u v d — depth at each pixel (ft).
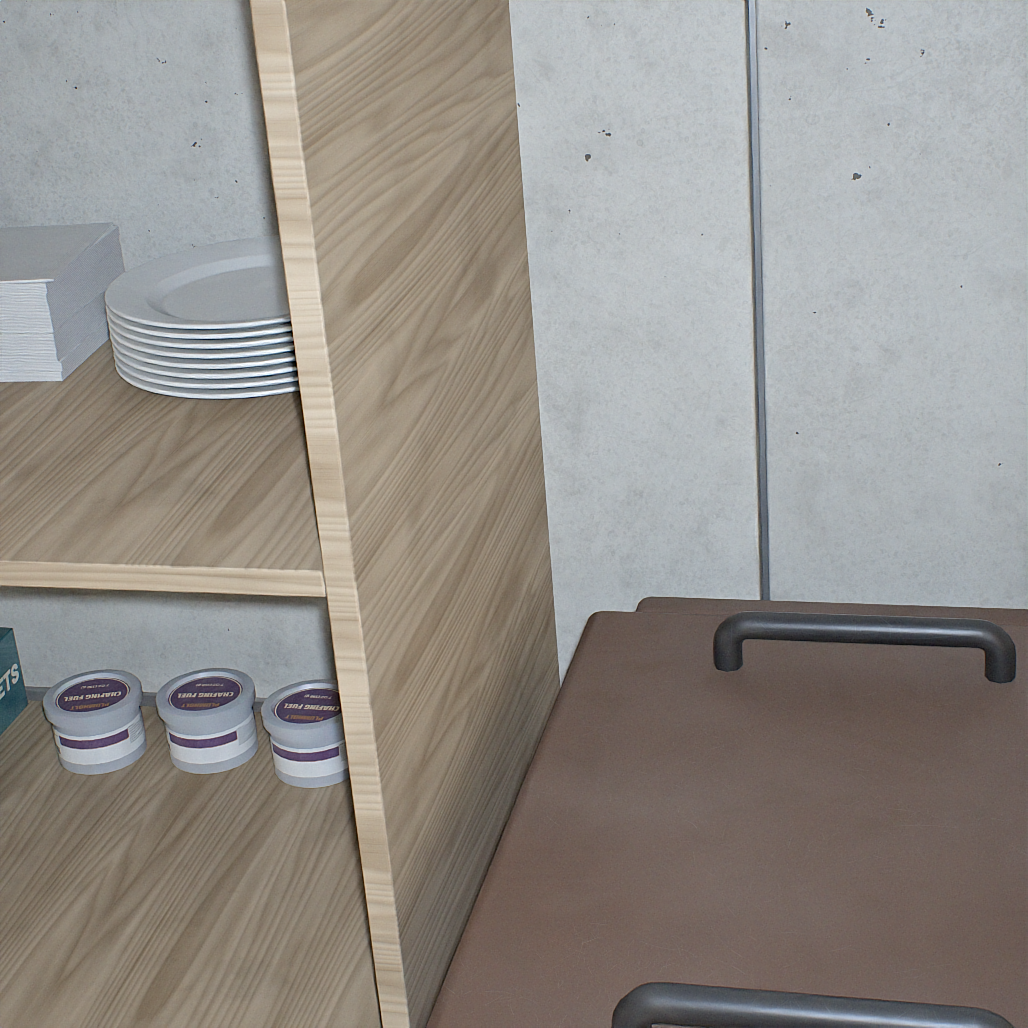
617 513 5.531
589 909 3.829
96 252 5.063
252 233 5.419
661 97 4.997
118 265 5.223
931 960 3.600
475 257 4.532
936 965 3.586
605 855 3.998
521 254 4.997
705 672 4.682
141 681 6.164
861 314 5.120
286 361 4.450
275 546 3.822
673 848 4.002
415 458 4.075
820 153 4.965
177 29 5.216
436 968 4.332
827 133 4.939
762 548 5.595
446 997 3.613
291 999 4.570
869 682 4.576
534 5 4.971
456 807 4.474
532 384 5.158
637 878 3.914
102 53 5.294
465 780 4.550
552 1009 3.553
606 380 5.365
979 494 5.258
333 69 3.496
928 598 5.423
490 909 3.854
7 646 5.875
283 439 4.362
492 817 4.823
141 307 4.628
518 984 3.628
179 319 4.518
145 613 6.049
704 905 3.812
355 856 5.105
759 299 5.281
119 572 3.805
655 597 5.124
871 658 4.683
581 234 5.202
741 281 5.157
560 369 5.382
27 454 4.398
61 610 6.118
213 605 5.979
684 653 4.779
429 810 4.245
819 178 4.993
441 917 4.365
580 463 5.490
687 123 5.010
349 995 4.567
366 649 3.769
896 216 4.989
